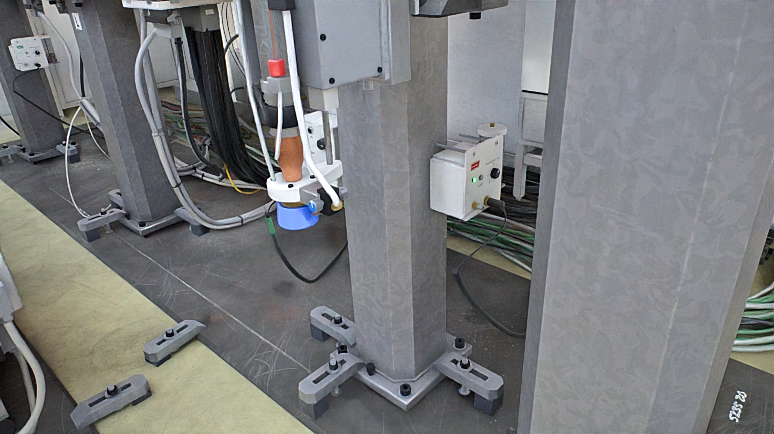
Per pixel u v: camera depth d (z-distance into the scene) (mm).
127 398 1517
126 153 2286
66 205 2769
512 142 2896
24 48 3065
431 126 1217
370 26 692
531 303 915
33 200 2846
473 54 2865
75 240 2463
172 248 2315
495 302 1870
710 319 711
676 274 683
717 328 718
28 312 1974
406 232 1270
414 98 1146
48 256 2341
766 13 539
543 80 2245
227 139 2010
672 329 716
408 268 1315
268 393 1547
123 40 2132
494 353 1641
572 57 674
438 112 1222
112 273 2192
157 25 1719
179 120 3817
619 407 818
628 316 751
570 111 701
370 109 1156
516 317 1791
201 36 1784
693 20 571
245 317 1857
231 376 1630
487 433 1376
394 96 1125
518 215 2368
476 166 1207
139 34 2170
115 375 1656
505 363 1600
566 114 707
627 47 626
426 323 1441
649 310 726
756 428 1354
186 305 1935
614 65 643
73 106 4444
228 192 2827
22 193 2946
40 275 2203
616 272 740
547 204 799
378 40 709
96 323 1896
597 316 786
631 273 725
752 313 1642
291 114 677
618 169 685
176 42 1833
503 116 2876
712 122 594
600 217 726
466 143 1311
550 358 877
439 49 1162
